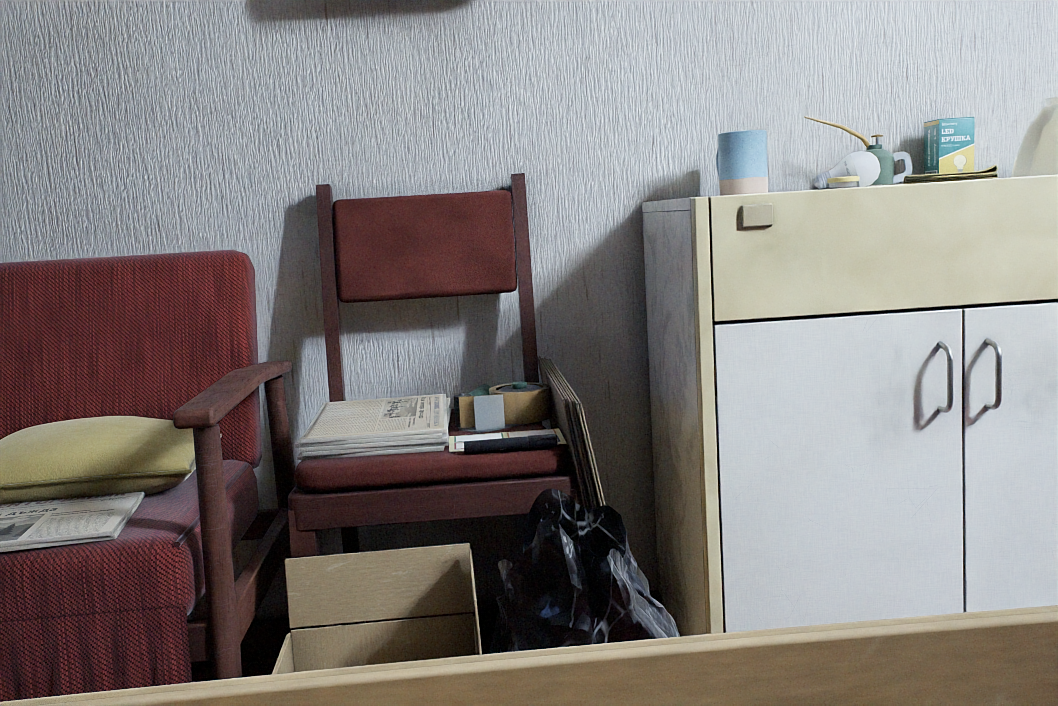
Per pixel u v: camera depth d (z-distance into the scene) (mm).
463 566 1373
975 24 1814
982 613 232
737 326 1428
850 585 1489
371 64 1756
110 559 1204
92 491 1387
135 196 1759
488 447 1369
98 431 1427
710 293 1420
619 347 1848
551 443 1373
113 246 1767
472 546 1879
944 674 228
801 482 1464
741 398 1442
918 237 1428
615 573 1150
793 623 1491
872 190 1416
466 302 1819
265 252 1785
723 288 1420
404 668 221
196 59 1736
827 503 1471
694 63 1791
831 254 1423
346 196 1782
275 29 1738
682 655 223
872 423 1459
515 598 1179
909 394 1457
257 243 1782
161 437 1436
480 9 1755
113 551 1209
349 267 1720
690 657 223
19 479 1370
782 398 1446
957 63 1821
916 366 1452
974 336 1452
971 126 1745
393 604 1368
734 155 1668
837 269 1427
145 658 1212
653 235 1711
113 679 1213
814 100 1813
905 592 1496
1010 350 1458
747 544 1471
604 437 1868
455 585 1373
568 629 1157
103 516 1288
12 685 1205
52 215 1754
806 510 1470
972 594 1503
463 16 1755
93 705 214
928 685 228
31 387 1622
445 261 1729
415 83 1764
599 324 1840
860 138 1747
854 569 1486
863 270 1430
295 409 1824
